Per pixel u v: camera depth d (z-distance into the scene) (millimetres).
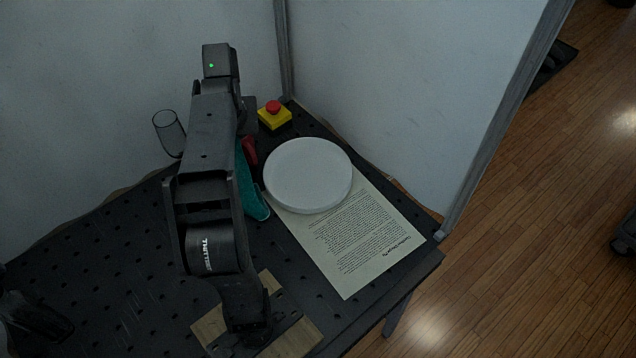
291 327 816
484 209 1989
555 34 525
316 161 1061
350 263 907
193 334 824
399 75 799
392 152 973
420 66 750
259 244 936
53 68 733
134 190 1025
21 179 832
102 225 969
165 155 1039
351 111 1003
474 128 735
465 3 602
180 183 483
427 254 920
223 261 473
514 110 623
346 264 906
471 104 703
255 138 1118
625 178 2083
